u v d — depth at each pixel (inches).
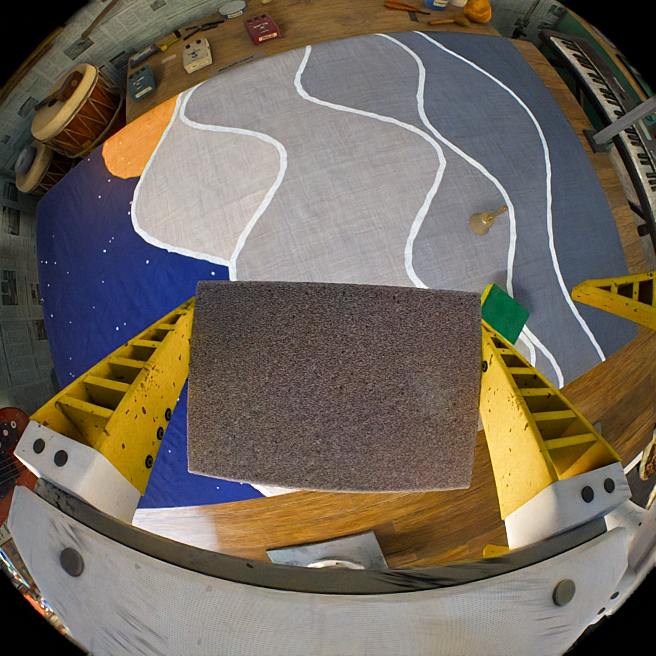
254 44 21.54
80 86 16.66
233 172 16.78
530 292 16.27
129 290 17.57
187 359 3.83
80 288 17.82
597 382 16.30
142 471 2.59
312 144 16.44
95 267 17.64
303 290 3.90
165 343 3.25
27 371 29.39
